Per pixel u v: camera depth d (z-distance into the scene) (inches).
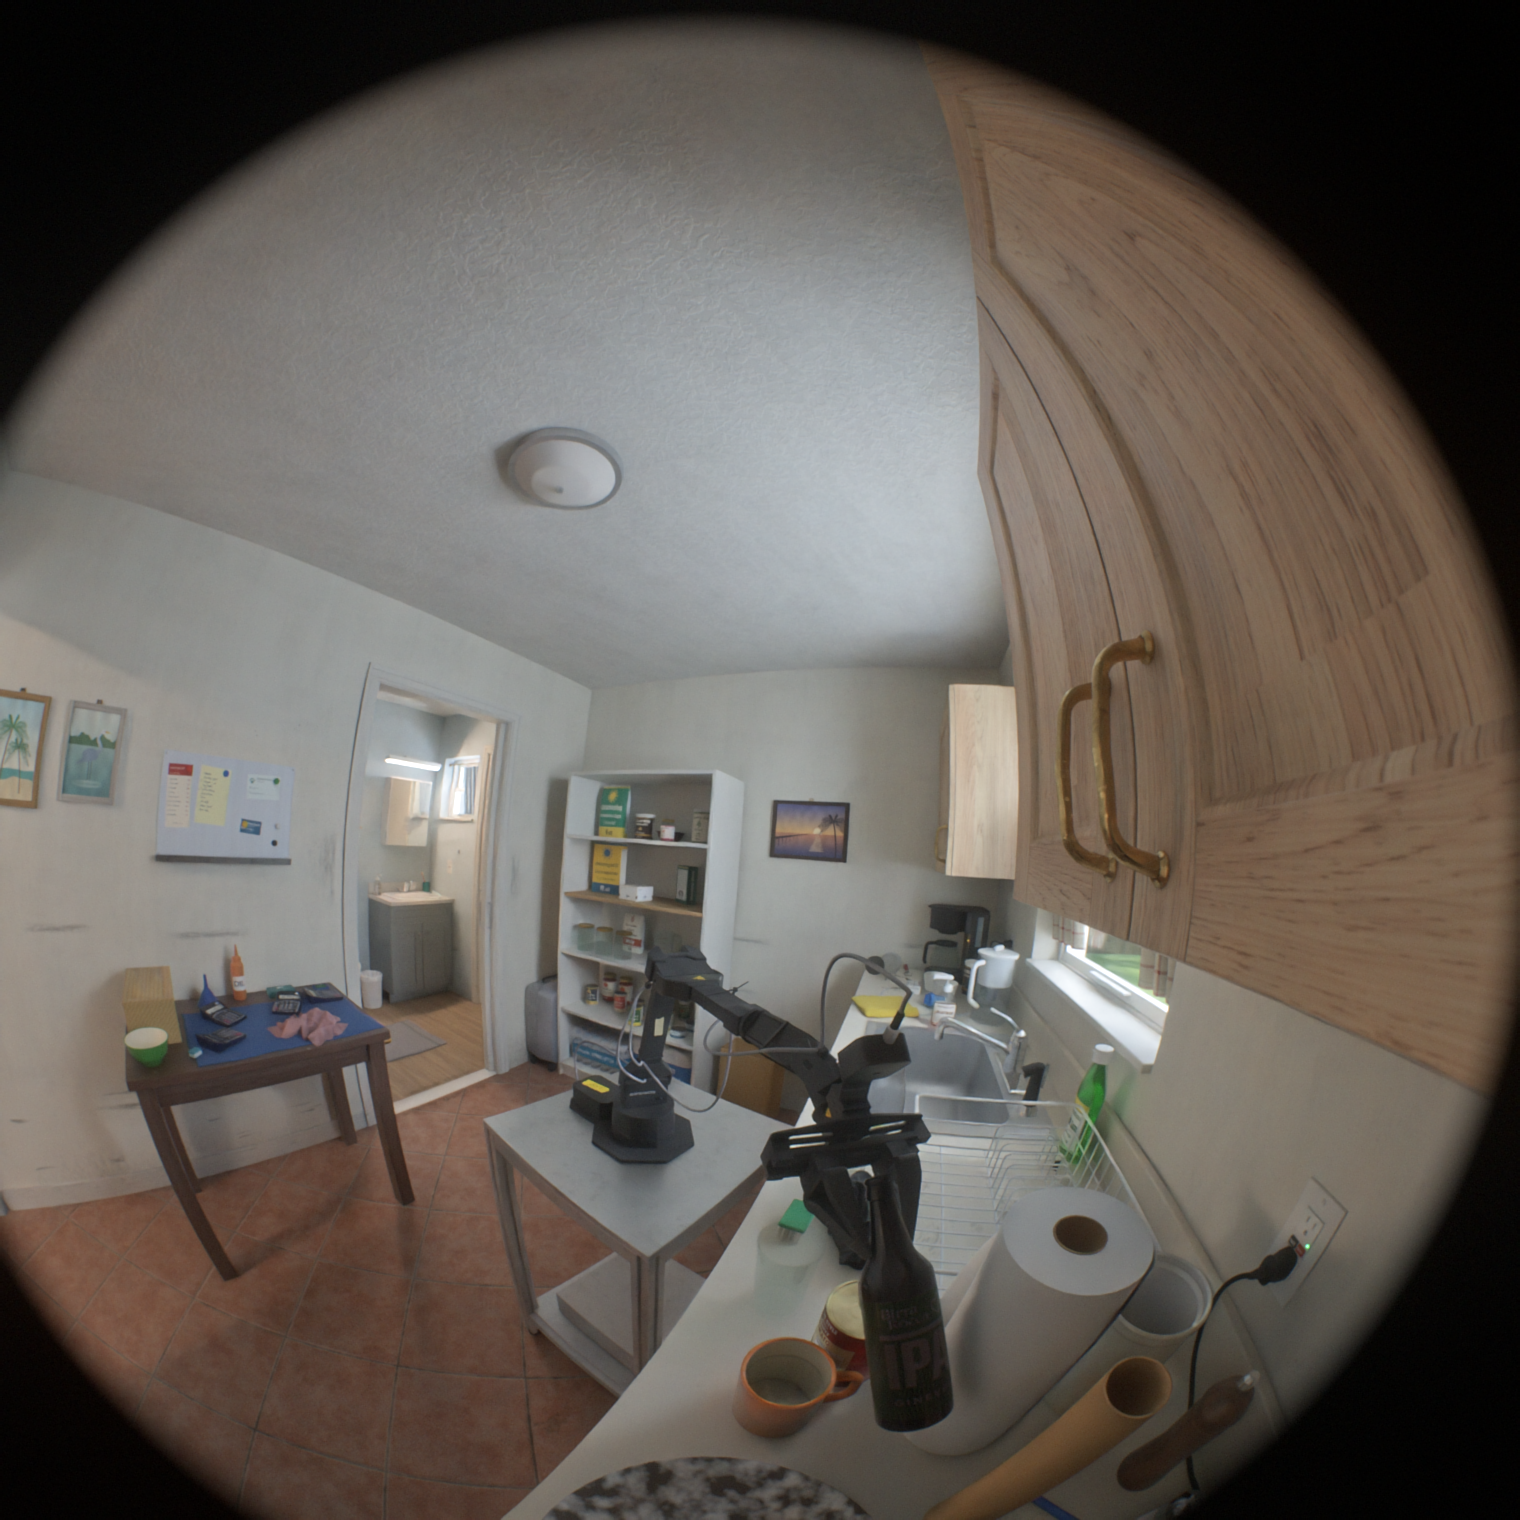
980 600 55.62
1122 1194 15.15
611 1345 25.42
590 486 38.26
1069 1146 20.73
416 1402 14.80
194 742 35.25
